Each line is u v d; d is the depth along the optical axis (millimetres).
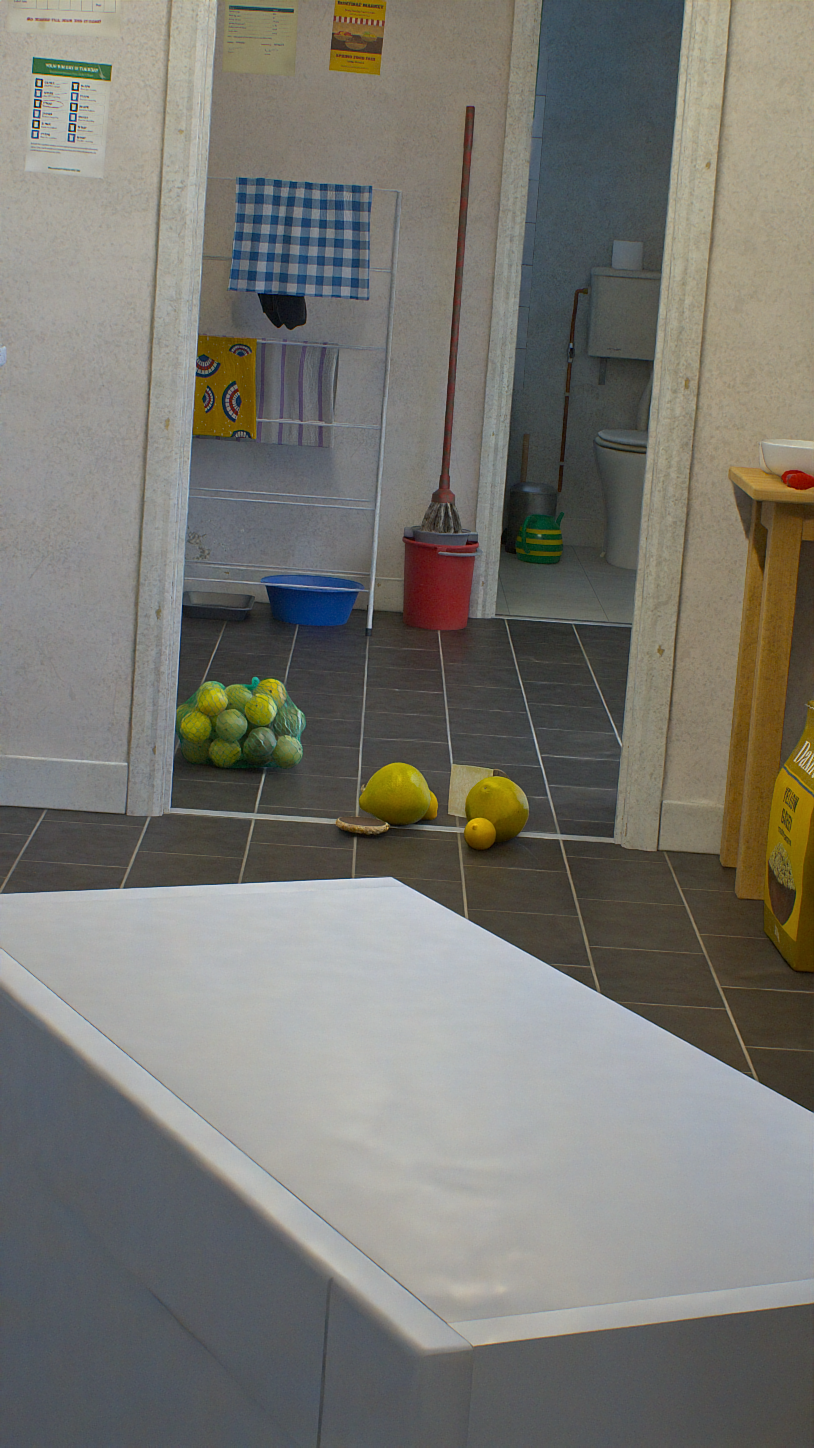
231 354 8131
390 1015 1677
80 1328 1586
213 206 8394
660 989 4658
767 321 5487
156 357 5476
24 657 5596
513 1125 1494
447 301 8448
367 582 8583
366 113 8348
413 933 1866
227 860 5323
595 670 7794
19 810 5609
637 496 9918
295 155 8369
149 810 5642
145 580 5553
